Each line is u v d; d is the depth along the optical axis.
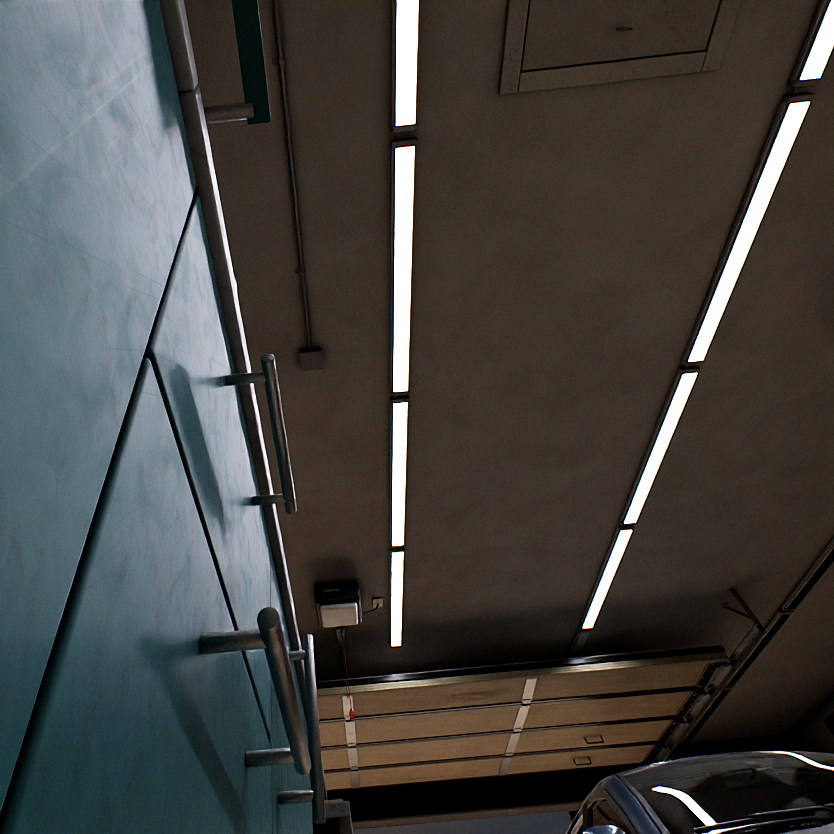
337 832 1.291
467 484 3.139
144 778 0.189
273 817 0.476
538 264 2.341
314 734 0.551
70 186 0.179
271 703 0.546
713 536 3.534
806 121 2.044
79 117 0.193
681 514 3.386
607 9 1.796
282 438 0.506
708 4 1.800
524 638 4.193
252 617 0.477
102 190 0.209
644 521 3.411
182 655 0.250
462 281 2.373
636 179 2.144
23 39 0.156
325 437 2.876
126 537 0.196
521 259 2.324
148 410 0.238
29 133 0.154
